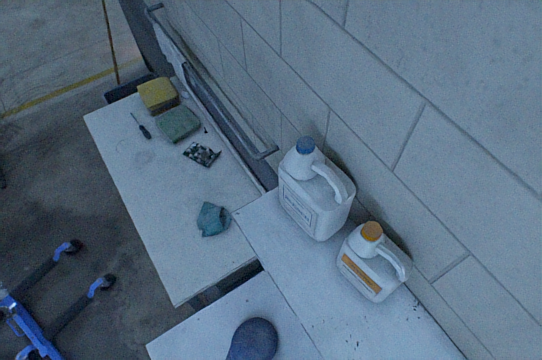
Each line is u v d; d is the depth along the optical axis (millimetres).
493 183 511
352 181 893
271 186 1611
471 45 436
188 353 1349
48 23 3934
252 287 1465
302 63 819
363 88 667
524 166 455
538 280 527
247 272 2232
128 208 1743
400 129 632
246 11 941
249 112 1353
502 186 500
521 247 525
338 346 844
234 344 1272
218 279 1559
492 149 484
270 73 1004
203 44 1438
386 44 560
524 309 583
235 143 1814
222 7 1071
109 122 2020
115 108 2072
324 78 769
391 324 865
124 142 1946
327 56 718
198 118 2017
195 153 1882
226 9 1052
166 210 1731
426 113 558
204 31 1342
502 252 563
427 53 500
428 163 612
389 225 839
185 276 1567
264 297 1444
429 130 571
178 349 1357
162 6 1692
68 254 2535
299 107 949
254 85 1162
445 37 462
